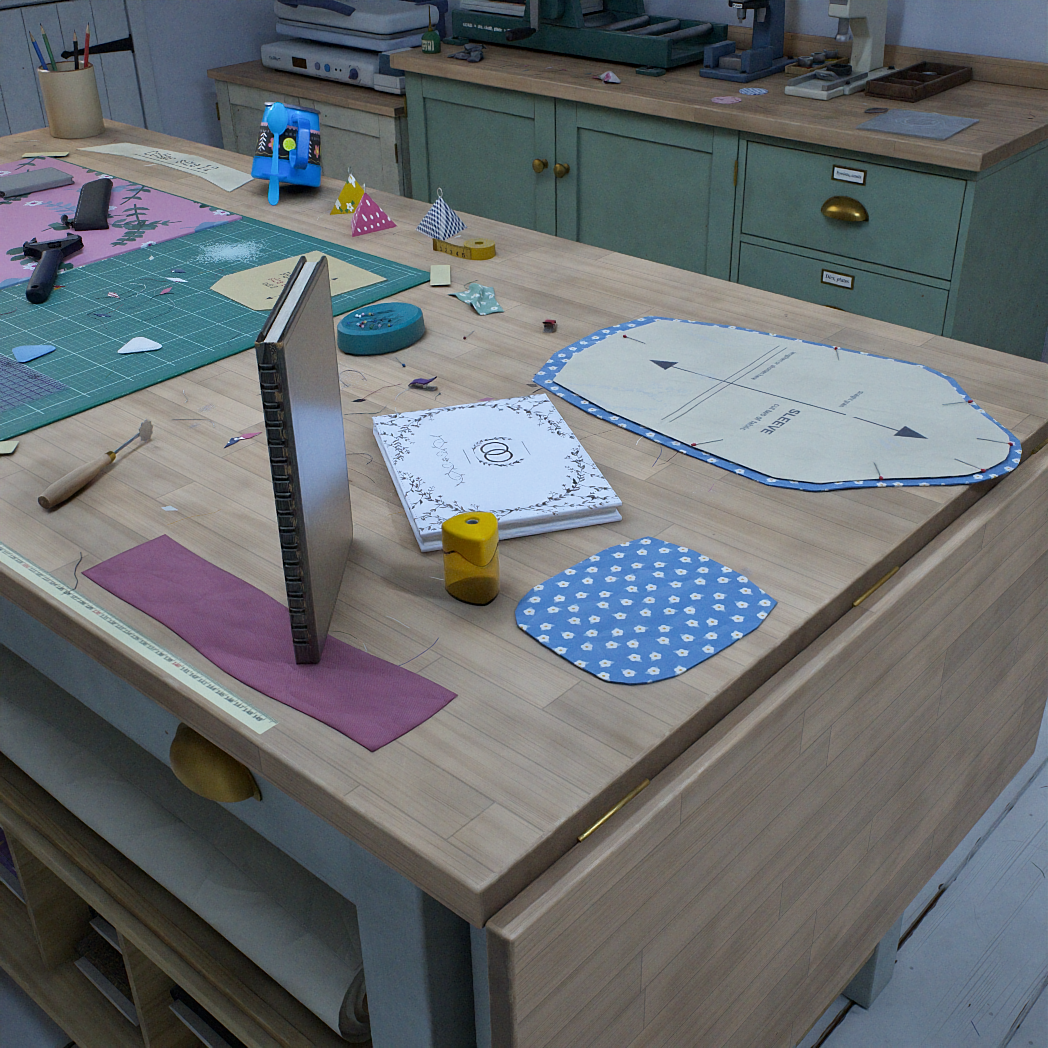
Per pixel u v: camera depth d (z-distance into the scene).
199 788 0.947
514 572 0.994
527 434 1.158
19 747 1.413
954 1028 1.716
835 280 2.563
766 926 1.017
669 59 2.834
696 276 1.558
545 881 0.751
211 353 1.369
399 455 1.127
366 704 0.856
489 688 0.870
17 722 1.424
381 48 3.384
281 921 1.166
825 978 1.181
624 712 0.846
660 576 0.981
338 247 1.664
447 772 0.798
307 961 1.137
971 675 1.215
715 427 1.195
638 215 2.838
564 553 1.017
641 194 2.810
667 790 0.816
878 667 1.016
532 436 1.154
